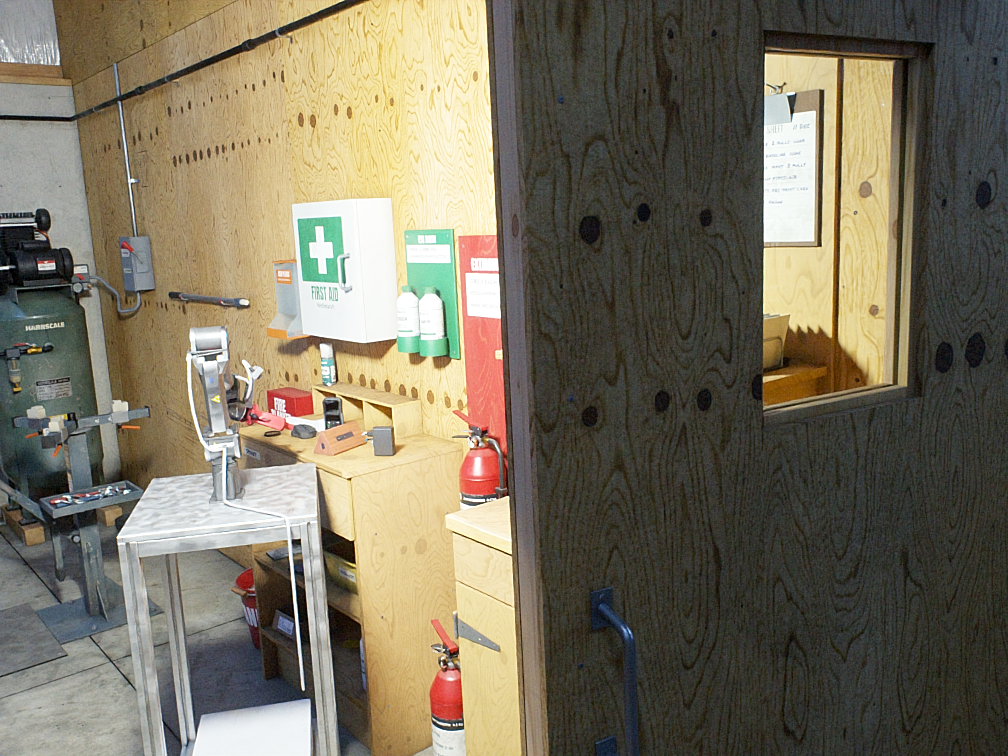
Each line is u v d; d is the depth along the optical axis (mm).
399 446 2685
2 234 4814
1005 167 1238
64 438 3486
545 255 889
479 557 1974
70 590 4069
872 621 1225
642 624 1017
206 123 3786
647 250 951
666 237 961
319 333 2983
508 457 968
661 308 970
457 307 2592
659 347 976
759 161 1013
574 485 944
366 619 2530
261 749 2326
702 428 1023
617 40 897
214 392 2157
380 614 2559
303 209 2940
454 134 2490
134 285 4526
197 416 4397
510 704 1963
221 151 3711
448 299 2610
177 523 2071
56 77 5260
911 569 1253
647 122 929
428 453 2606
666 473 1005
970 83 1178
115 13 4437
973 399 1273
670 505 1014
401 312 2677
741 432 1055
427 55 2531
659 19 919
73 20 4970
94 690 3167
